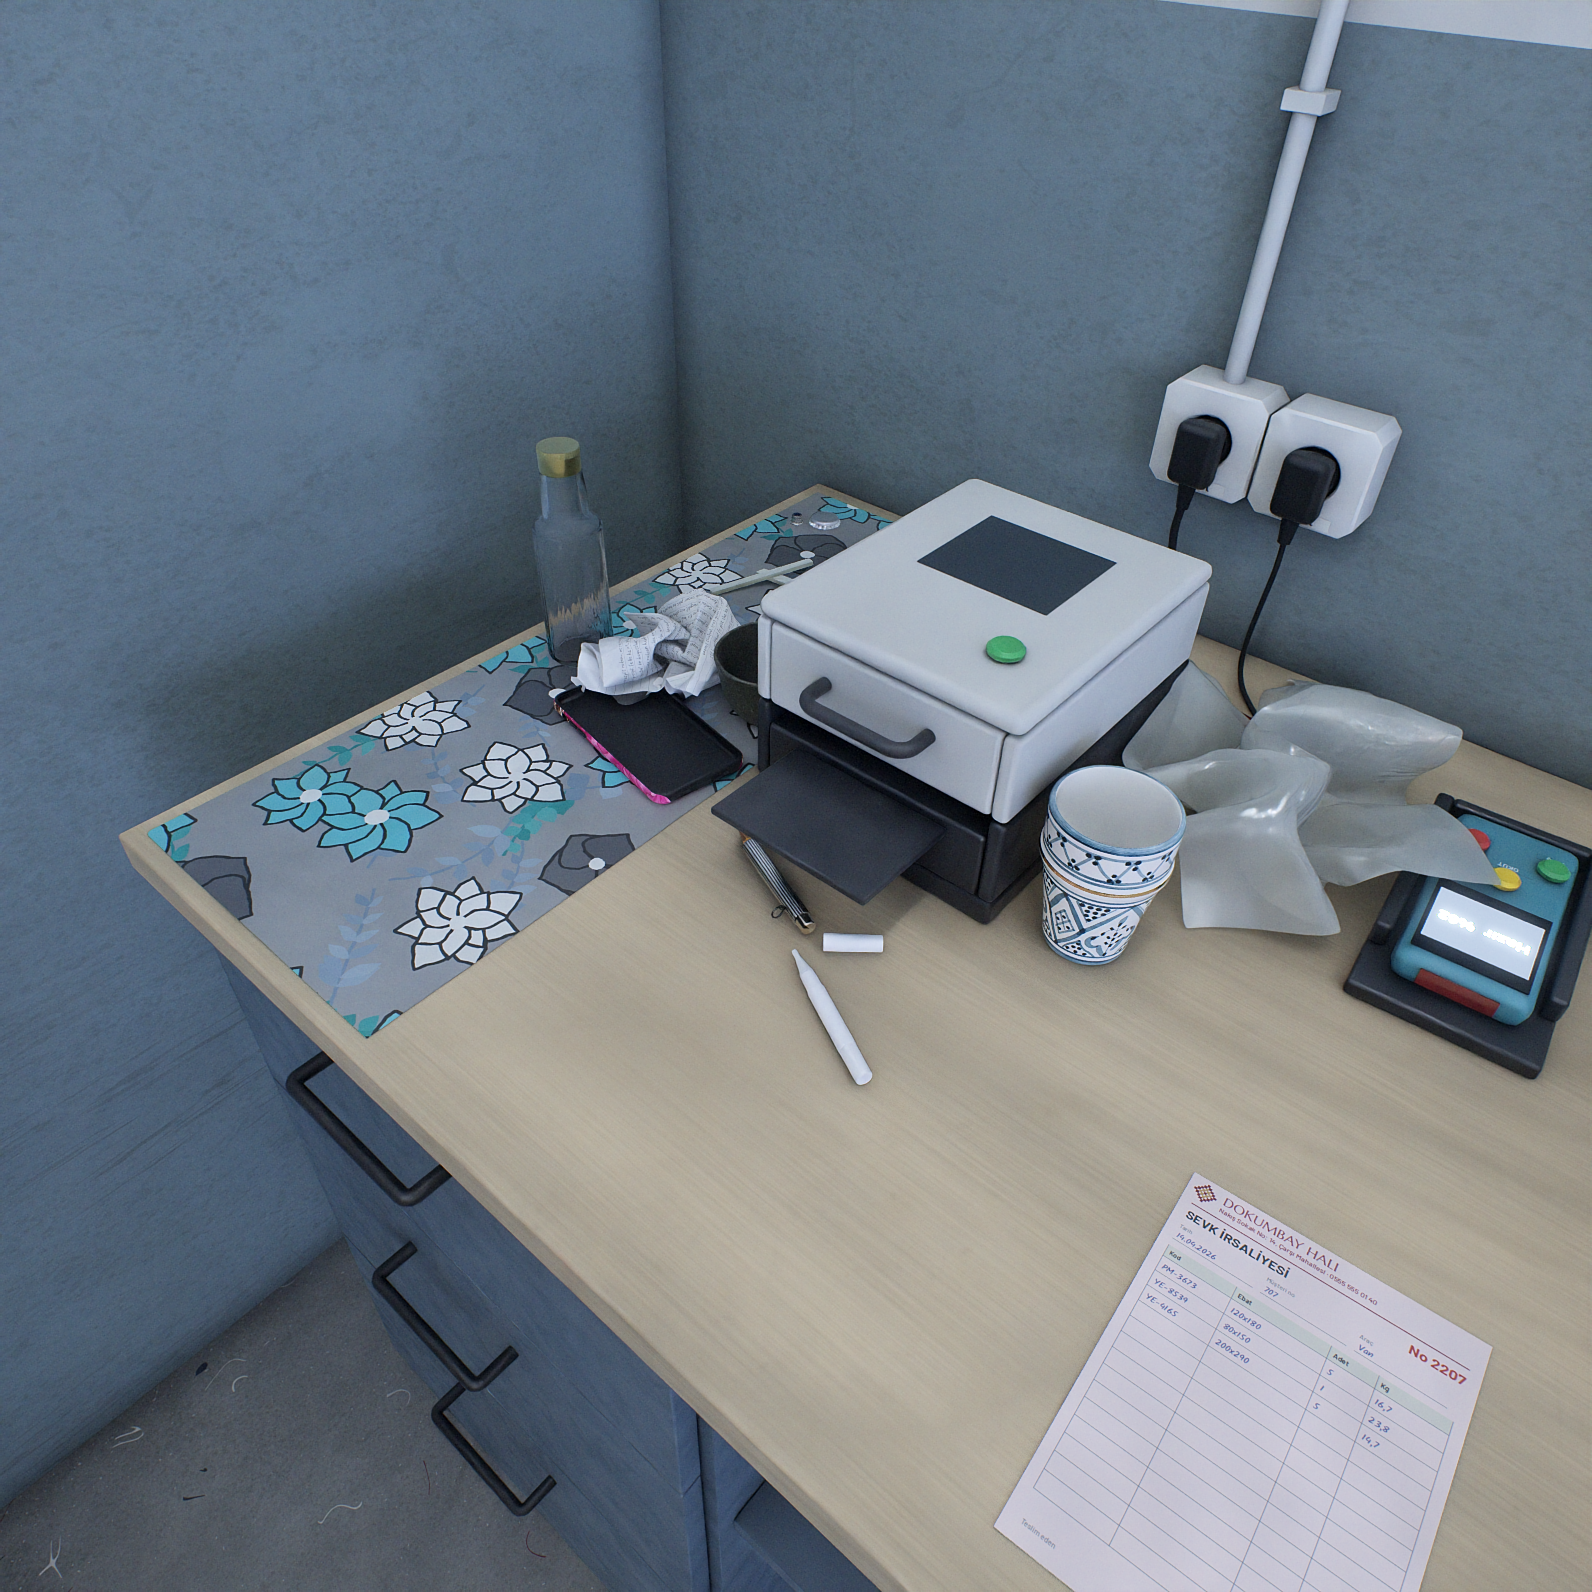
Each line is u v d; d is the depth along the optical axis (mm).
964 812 722
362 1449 1326
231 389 932
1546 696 860
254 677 1061
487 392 1120
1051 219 931
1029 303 979
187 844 783
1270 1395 525
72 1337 1242
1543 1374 536
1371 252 795
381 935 724
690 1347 536
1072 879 667
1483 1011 675
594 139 1087
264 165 877
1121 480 1003
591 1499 969
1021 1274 567
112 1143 1170
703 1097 640
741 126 1083
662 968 710
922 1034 677
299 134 887
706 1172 605
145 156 815
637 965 712
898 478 1164
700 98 1098
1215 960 726
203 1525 1264
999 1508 488
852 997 697
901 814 728
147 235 838
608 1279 560
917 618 716
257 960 707
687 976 706
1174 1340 543
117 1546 1247
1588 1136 635
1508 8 687
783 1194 596
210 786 1076
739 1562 903
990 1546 477
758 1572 970
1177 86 824
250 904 740
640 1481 811
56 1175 1135
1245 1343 542
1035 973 715
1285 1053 673
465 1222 777
